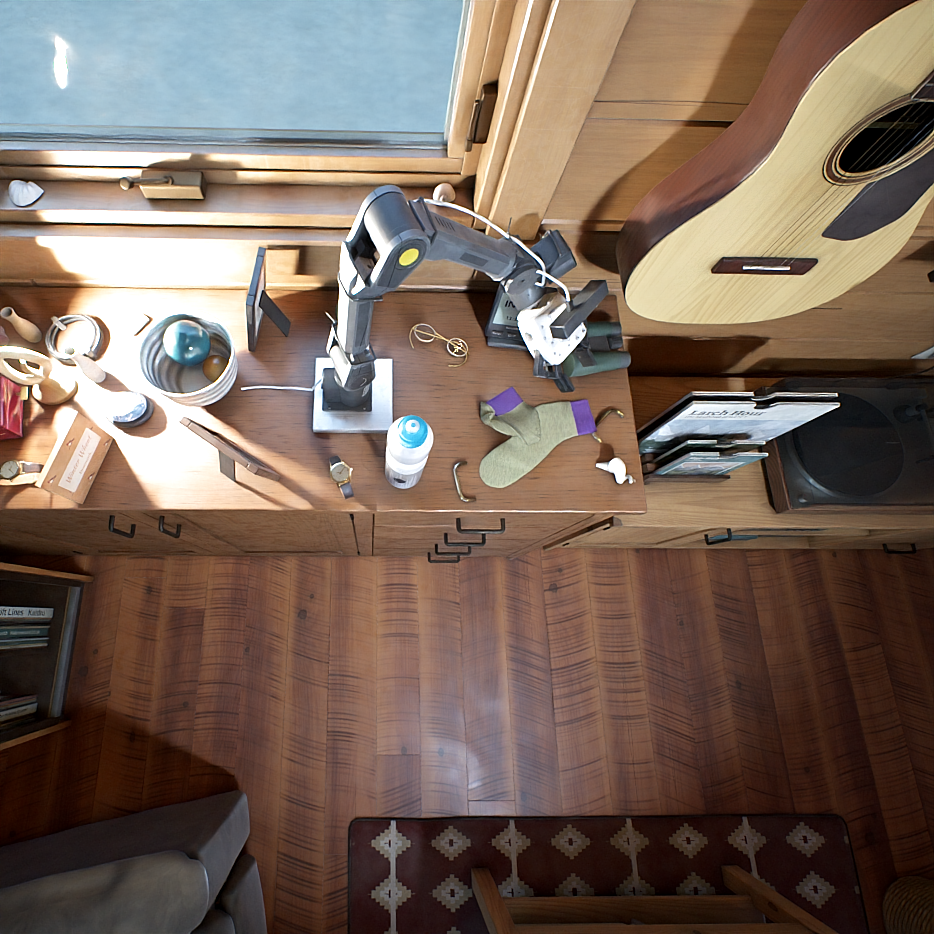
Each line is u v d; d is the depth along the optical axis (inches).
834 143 23.07
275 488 37.64
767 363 54.82
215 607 70.21
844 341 50.48
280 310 39.80
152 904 40.10
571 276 41.00
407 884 61.57
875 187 25.20
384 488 37.82
